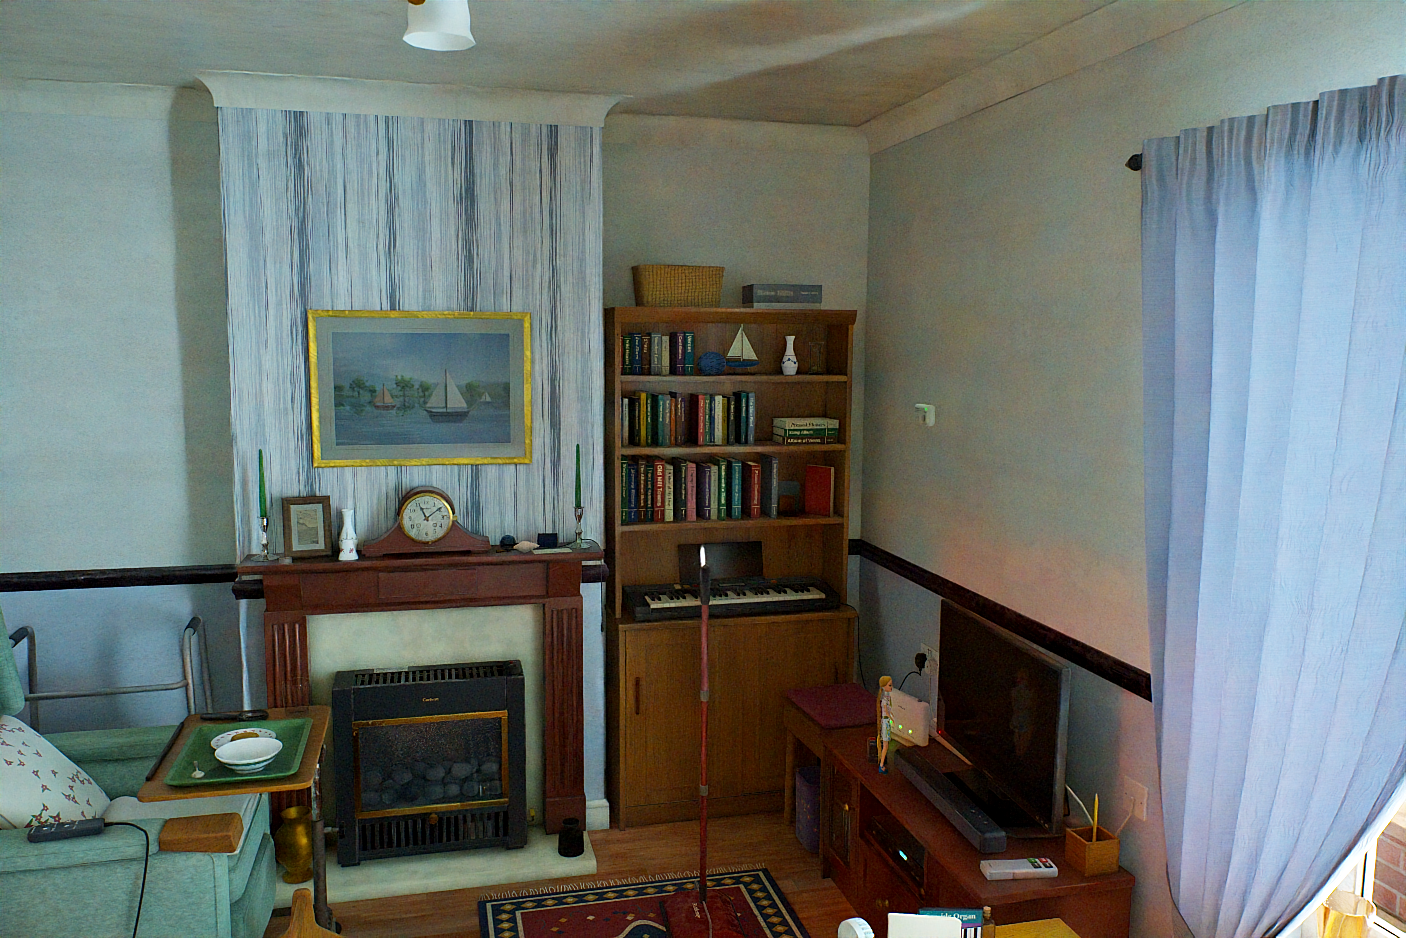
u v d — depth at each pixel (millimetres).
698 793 4037
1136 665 2703
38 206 3573
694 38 2937
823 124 4087
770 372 4220
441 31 1826
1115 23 2677
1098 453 2837
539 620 3842
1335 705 1875
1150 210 2262
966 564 3551
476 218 3643
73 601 3742
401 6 2671
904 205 3947
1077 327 2915
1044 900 2602
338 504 3646
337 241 3547
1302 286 1878
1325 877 1994
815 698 3876
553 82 3455
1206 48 2413
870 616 4340
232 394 3525
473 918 3376
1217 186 2134
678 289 3884
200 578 3820
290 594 3522
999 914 2576
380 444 3649
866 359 4321
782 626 4053
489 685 3626
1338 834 1922
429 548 3595
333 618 3669
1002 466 3313
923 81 3407
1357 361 1784
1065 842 2825
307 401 3583
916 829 2894
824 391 4283
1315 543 1950
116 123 3599
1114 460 2771
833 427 4130
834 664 4124
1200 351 2187
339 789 3547
